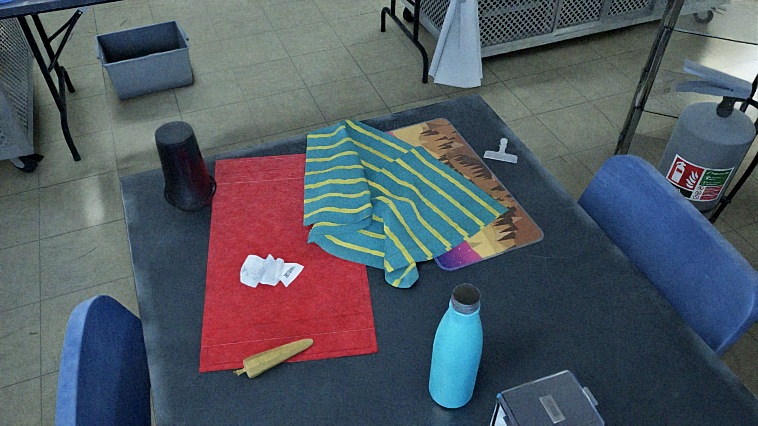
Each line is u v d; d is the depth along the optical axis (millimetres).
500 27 2821
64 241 2214
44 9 1949
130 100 2845
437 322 1078
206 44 3211
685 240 1175
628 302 1110
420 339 1052
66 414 873
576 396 819
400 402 969
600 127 2713
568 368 1014
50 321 1967
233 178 1343
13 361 1863
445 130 1471
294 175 1351
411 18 3370
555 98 2872
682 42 3245
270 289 1125
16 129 2278
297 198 1298
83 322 972
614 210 1322
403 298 1115
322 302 1105
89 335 976
